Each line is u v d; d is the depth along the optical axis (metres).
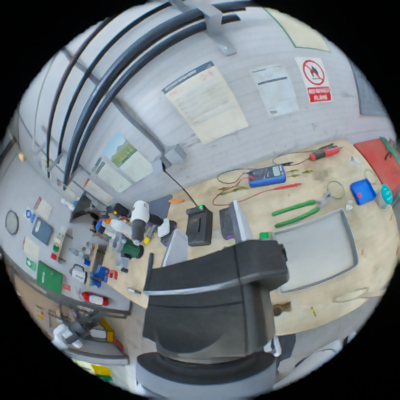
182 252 0.138
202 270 0.069
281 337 0.407
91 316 0.263
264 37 0.112
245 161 0.583
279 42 0.108
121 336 1.057
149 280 0.086
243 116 0.406
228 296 0.050
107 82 0.170
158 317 0.057
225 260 0.065
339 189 0.271
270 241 0.067
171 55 0.223
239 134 0.475
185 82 0.316
